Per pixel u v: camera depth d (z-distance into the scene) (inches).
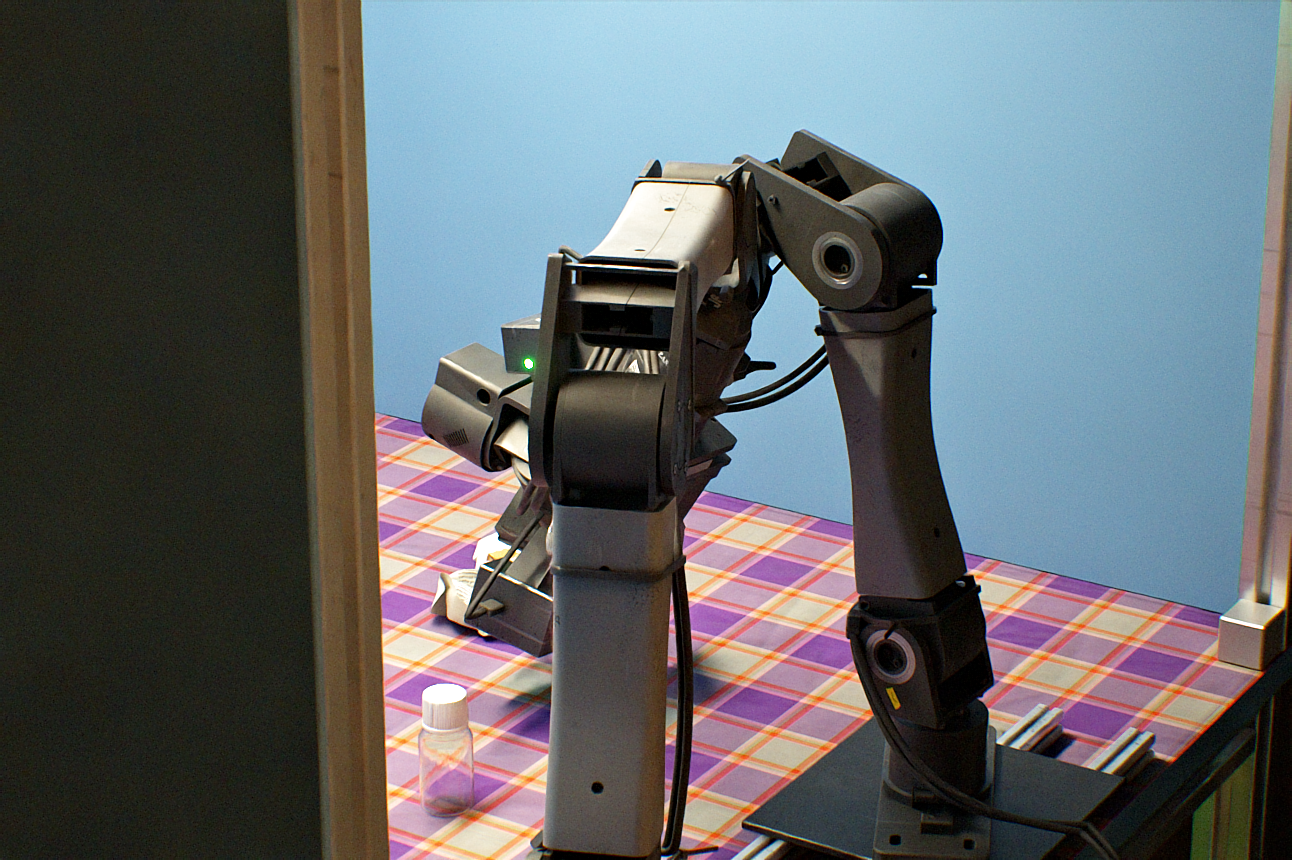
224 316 49.91
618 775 67.20
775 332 101.54
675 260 67.36
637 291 67.13
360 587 51.82
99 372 51.78
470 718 89.27
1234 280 92.31
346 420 50.84
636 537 66.05
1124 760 85.17
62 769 55.22
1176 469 95.23
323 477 50.31
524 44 103.41
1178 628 94.93
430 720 82.97
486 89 104.80
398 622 95.28
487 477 106.08
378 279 109.79
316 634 50.98
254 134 48.43
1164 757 87.08
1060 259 95.18
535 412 65.80
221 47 48.26
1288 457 91.34
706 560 99.64
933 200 96.93
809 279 78.12
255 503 50.78
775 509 103.52
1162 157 92.36
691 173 74.27
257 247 49.10
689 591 97.42
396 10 105.82
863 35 96.49
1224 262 92.31
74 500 53.01
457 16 104.53
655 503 65.72
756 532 101.73
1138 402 95.23
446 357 86.85
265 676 51.84
